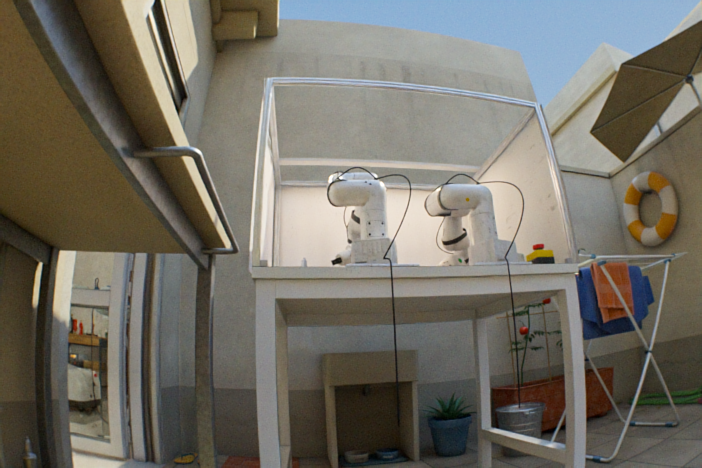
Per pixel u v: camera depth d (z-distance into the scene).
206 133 2.585
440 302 1.462
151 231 0.718
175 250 0.846
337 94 2.858
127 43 0.264
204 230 0.729
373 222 1.111
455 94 1.221
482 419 1.579
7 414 0.543
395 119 2.870
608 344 2.614
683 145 2.185
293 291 0.960
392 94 2.944
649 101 2.174
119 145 0.347
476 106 3.062
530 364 2.463
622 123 2.367
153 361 1.727
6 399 0.554
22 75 0.255
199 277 0.824
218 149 2.563
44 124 0.340
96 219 0.635
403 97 2.953
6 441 0.509
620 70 1.754
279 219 1.788
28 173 0.435
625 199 2.783
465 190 1.190
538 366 2.467
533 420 1.696
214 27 2.505
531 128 1.347
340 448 2.115
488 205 1.181
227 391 2.111
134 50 0.275
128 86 0.319
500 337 2.488
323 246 1.797
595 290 1.621
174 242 0.791
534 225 1.362
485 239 1.150
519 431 1.695
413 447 1.911
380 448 2.151
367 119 2.828
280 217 1.804
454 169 1.787
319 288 0.971
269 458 0.825
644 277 1.708
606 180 3.118
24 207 0.543
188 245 0.662
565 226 1.129
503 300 1.469
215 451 0.728
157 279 1.856
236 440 2.027
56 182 0.477
